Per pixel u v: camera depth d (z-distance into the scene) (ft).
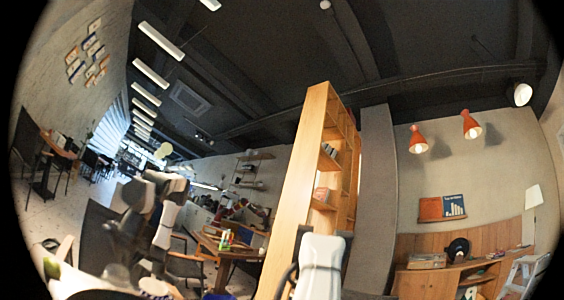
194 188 19.801
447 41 3.653
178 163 33.949
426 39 4.122
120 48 4.851
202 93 8.997
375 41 5.196
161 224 1.434
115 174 14.805
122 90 8.984
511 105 2.871
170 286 1.327
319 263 0.508
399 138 7.410
